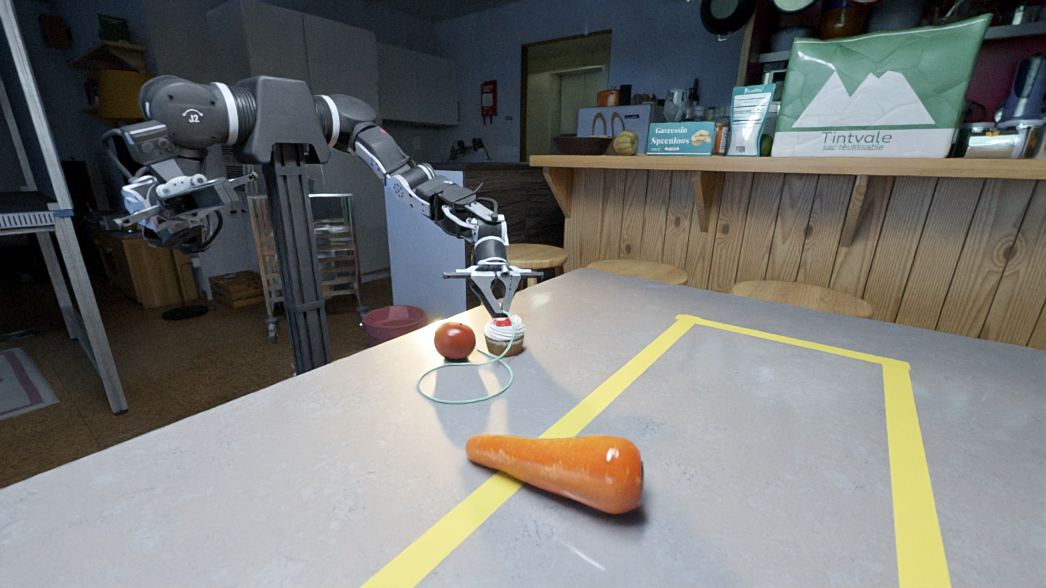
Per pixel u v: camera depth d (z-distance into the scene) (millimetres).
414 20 4383
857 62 1175
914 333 774
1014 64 2288
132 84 2542
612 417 514
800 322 820
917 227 1322
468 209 809
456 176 2040
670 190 1751
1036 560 335
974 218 1244
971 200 1240
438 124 4564
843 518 373
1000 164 1019
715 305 910
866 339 746
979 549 344
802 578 319
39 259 4003
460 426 494
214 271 3403
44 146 1561
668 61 3299
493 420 506
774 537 353
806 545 346
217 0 3085
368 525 361
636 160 1539
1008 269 1227
